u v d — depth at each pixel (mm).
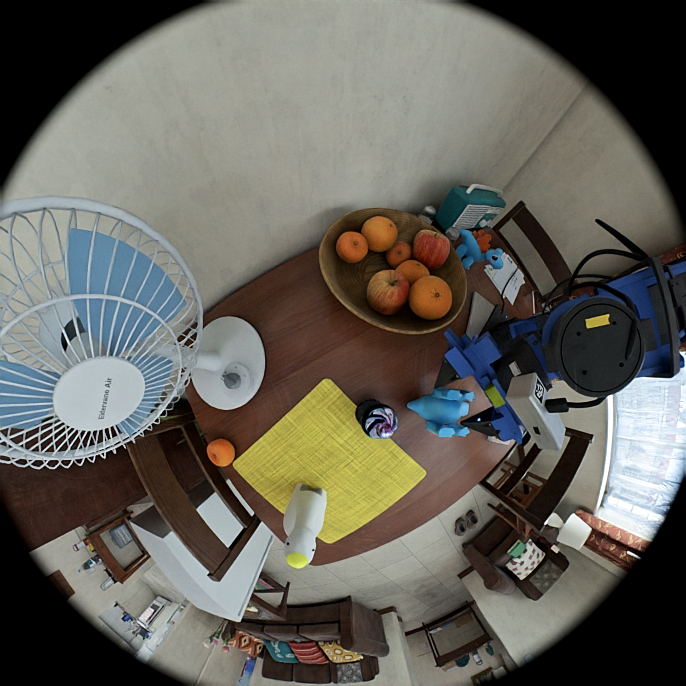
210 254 237
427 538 808
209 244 218
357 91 70
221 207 173
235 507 294
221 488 303
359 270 332
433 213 295
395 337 329
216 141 82
